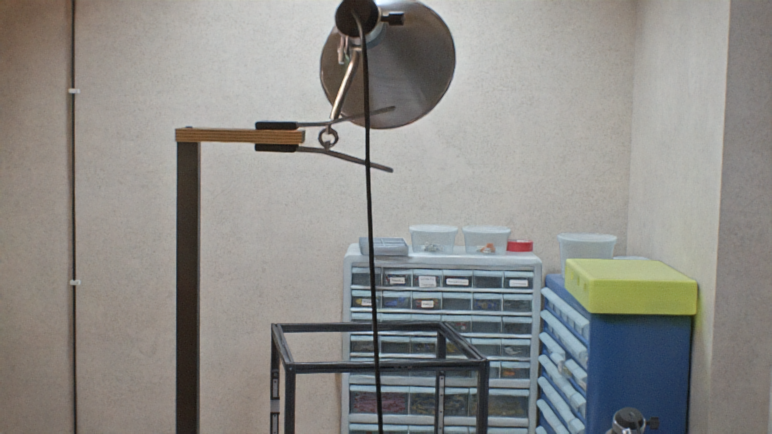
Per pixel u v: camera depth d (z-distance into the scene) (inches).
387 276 87.62
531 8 88.59
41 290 90.68
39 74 88.95
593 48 88.93
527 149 89.70
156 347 91.19
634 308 68.61
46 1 88.38
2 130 89.38
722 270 66.65
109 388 91.51
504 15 88.64
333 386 91.57
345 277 84.16
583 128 89.56
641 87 86.57
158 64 88.91
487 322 88.92
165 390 91.55
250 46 88.80
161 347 91.19
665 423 71.16
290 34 88.72
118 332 91.05
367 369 67.71
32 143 89.49
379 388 41.68
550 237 90.42
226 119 89.37
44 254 90.39
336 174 89.84
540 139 89.63
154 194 89.94
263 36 88.72
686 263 73.03
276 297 90.82
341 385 85.15
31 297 90.73
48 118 89.30
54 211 90.04
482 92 89.24
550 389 80.91
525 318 84.18
